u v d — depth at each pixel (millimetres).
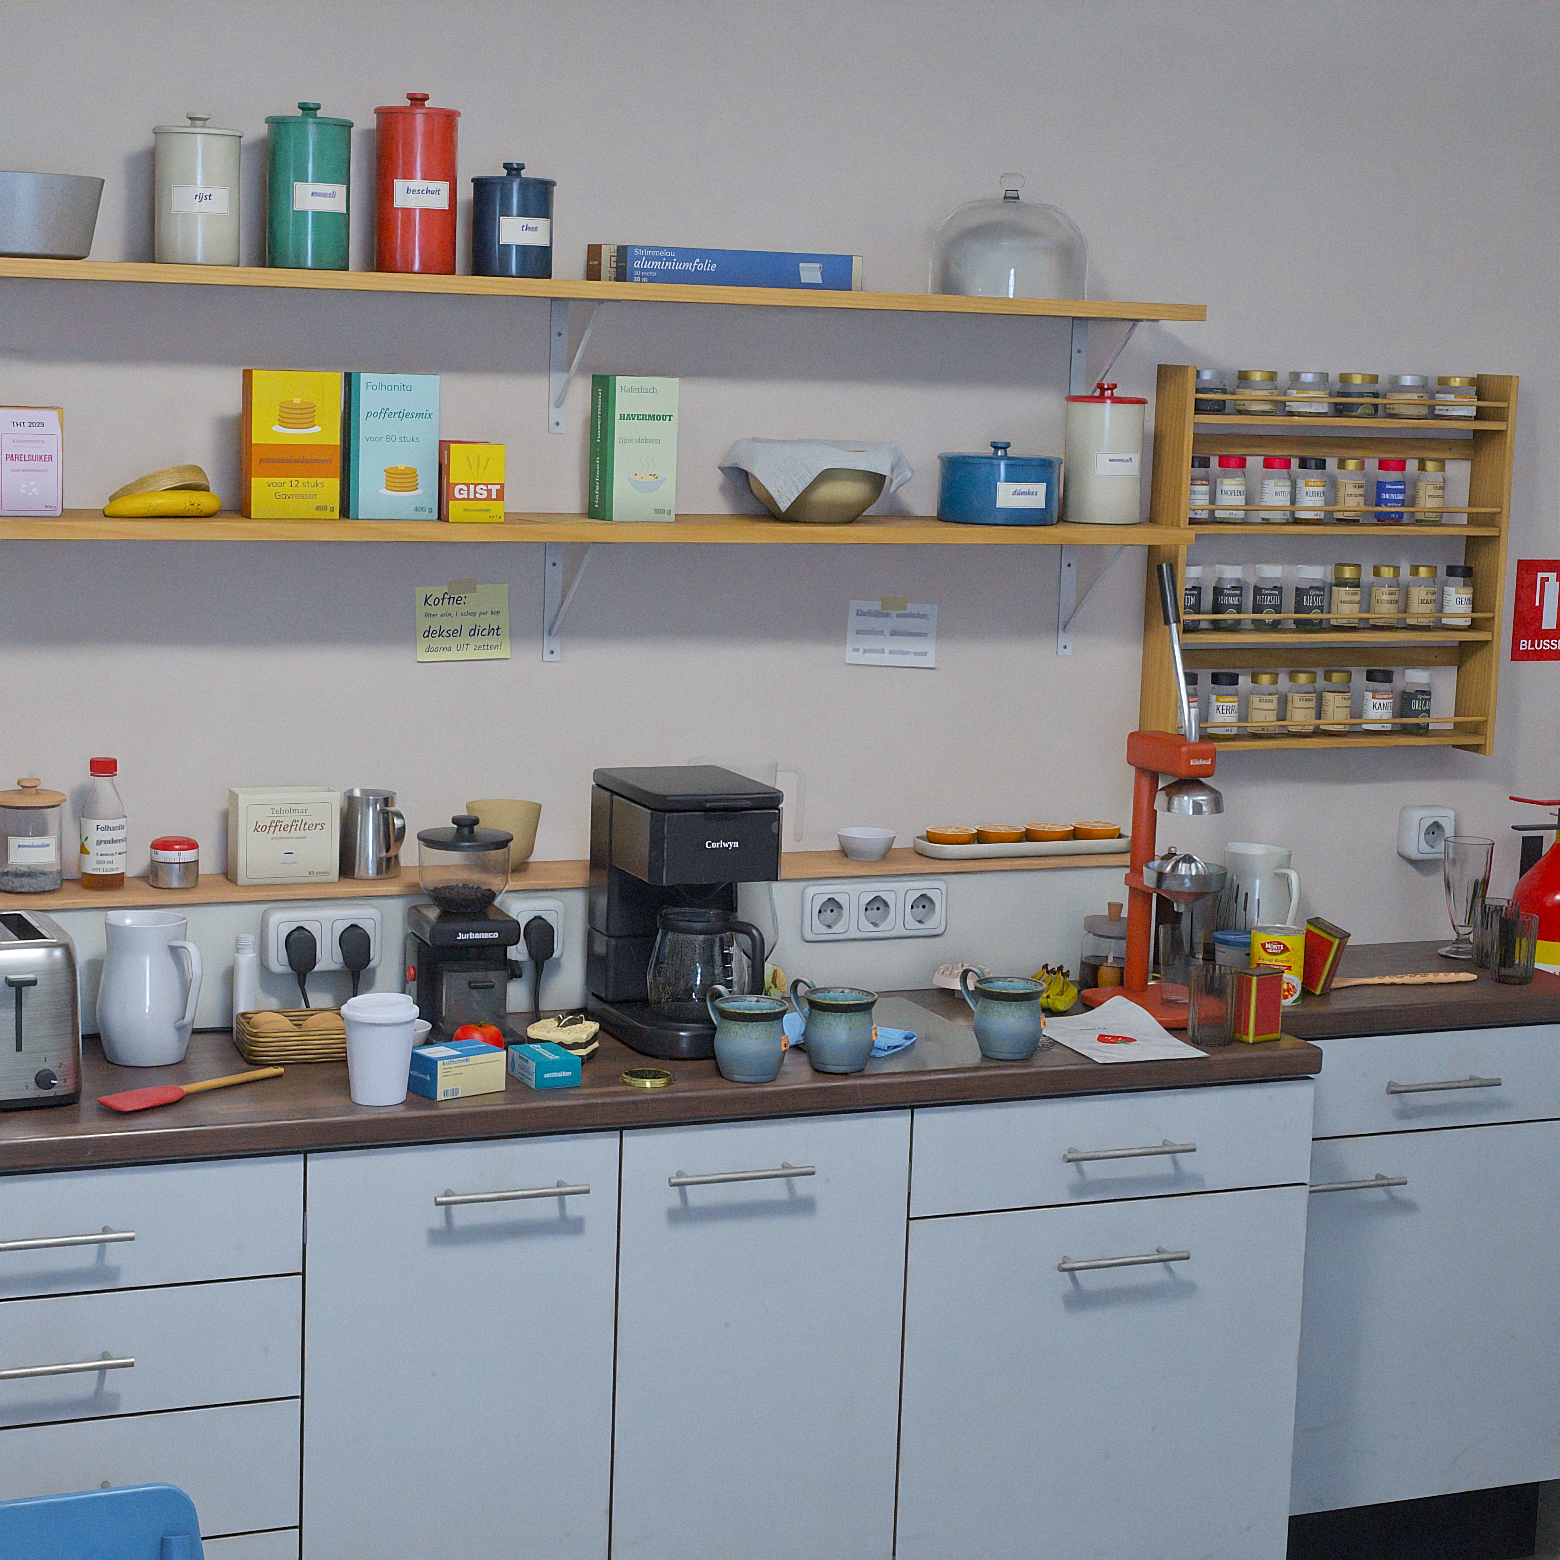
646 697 4326
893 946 4378
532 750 4272
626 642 4302
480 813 4148
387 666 4173
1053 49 4423
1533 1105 4549
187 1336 3591
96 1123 3539
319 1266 3641
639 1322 3815
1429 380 4753
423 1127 3651
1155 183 4518
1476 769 4895
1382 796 4833
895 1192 3929
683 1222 3818
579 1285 3776
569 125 4160
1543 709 4928
